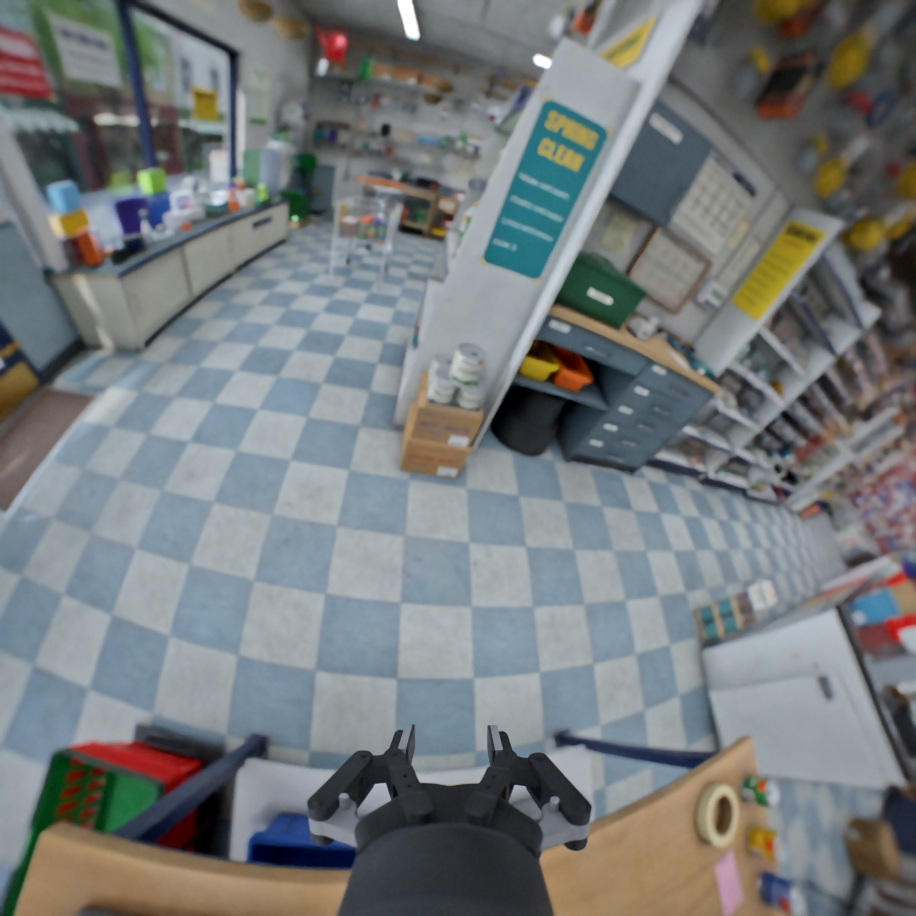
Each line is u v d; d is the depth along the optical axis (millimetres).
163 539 935
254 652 842
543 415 1657
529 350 1612
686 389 1389
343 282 2657
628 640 1251
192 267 1681
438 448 1382
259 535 1108
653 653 1229
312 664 888
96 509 857
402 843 55
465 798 96
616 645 1223
